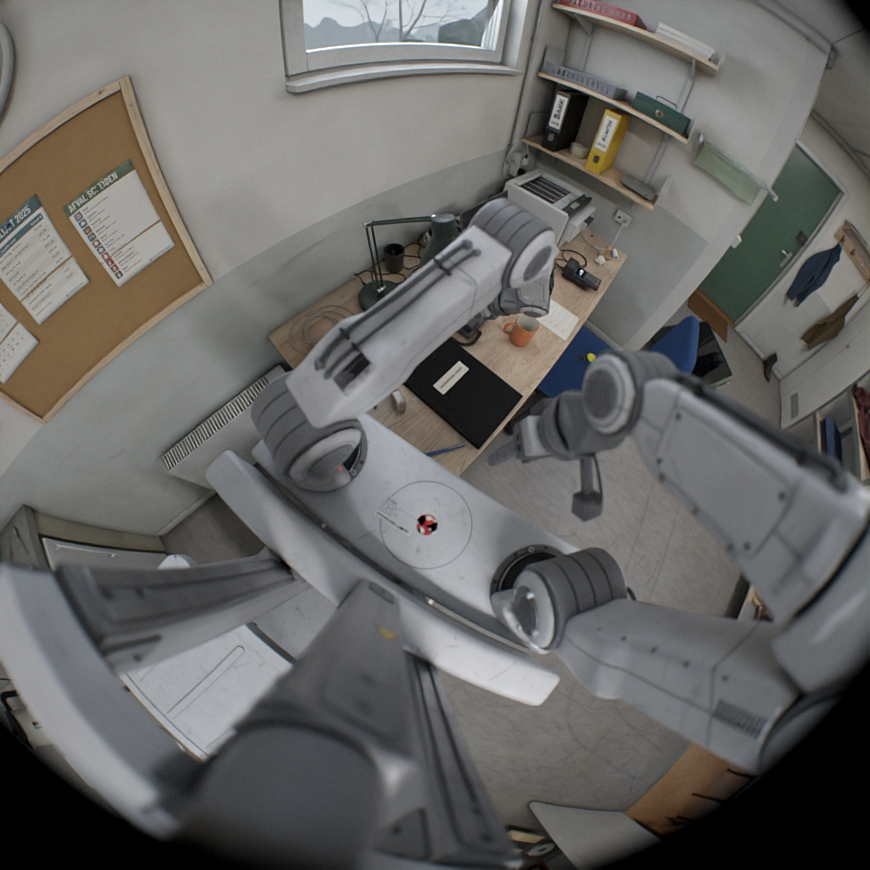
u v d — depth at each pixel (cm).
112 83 23.6
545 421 27.9
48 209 27.6
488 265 31.9
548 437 27.7
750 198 74.5
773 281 169.1
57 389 45.2
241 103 47.1
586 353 135.2
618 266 134.7
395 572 34.8
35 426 42.0
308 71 55.4
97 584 6.2
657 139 100.7
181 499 114.3
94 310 47.2
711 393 12.2
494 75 89.2
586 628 16.9
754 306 196.5
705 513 10.3
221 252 69.1
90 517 69.6
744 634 5.6
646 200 109.8
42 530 43.3
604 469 150.9
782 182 116.9
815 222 102.7
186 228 57.4
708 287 239.2
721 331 219.3
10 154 14.6
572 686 81.8
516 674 21.2
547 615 21.1
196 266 63.7
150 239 50.6
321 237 92.3
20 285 28.4
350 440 33.2
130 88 26.9
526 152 146.4
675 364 84.9
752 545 6.7
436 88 79.1
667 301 147.4
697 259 119.4
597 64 95.4
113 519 81.3
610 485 145.5
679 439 13.4
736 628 6.6
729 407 10.7
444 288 32.1
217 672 21.8
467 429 84.8
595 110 114.5
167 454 89.9
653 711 6.4
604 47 86.1
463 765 6.8
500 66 90.0
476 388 92.0
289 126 59.4
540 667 21.9
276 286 91.4
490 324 108.4
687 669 6.4
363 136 76.4
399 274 119.3
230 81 41.7
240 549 119.7
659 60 72.0
